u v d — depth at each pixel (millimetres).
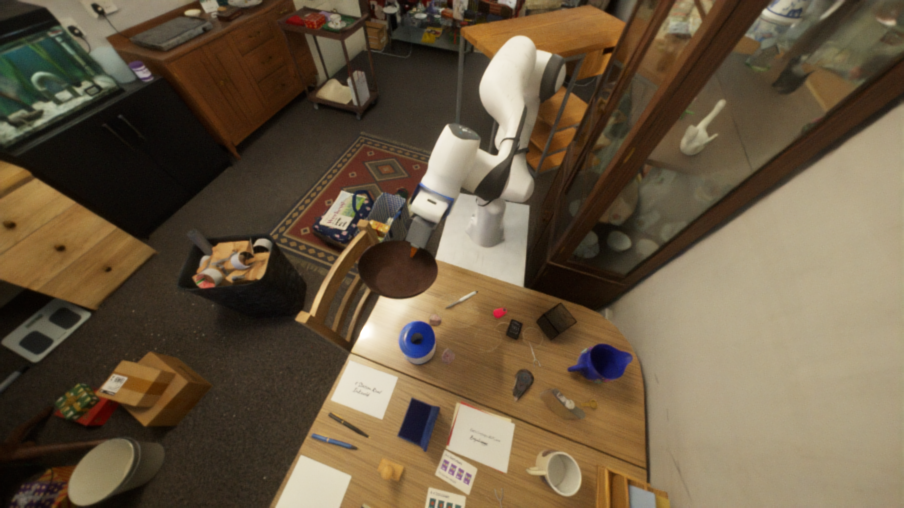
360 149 2499
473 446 735
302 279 1695
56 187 1550
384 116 2790
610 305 1266
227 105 2101
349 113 2799
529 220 2126
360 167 2373
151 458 1221
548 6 2899
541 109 2100
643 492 630
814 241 534
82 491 1102
